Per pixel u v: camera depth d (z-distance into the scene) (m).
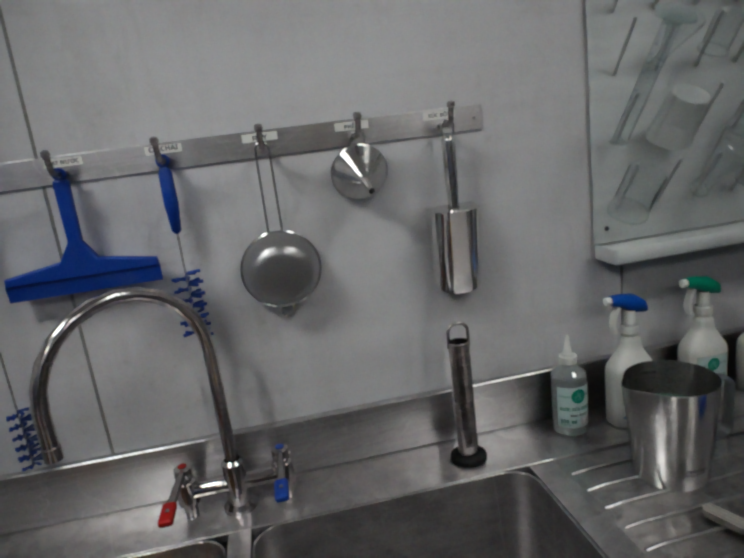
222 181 0.955
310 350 1.048
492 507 1.004
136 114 0.907
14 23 0.848
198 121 0.927
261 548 0.911
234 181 0.958
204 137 0.931
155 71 0.899
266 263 0.927
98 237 0.936
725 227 1.152
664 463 0.885
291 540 0.944
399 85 0.976
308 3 0.920
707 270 1.174
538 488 0.964
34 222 0.913
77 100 0.887
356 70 0.957
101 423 1.004
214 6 0.895
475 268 1.014
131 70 0.892
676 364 0.963
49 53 0.865
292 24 0.922
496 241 1.071
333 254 1.017
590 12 0.999
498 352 1.122
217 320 1.003
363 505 0.957
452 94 0.996
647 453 0.901
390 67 0.966
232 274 0.991
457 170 0.976
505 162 1.041
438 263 1.009
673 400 0.845
